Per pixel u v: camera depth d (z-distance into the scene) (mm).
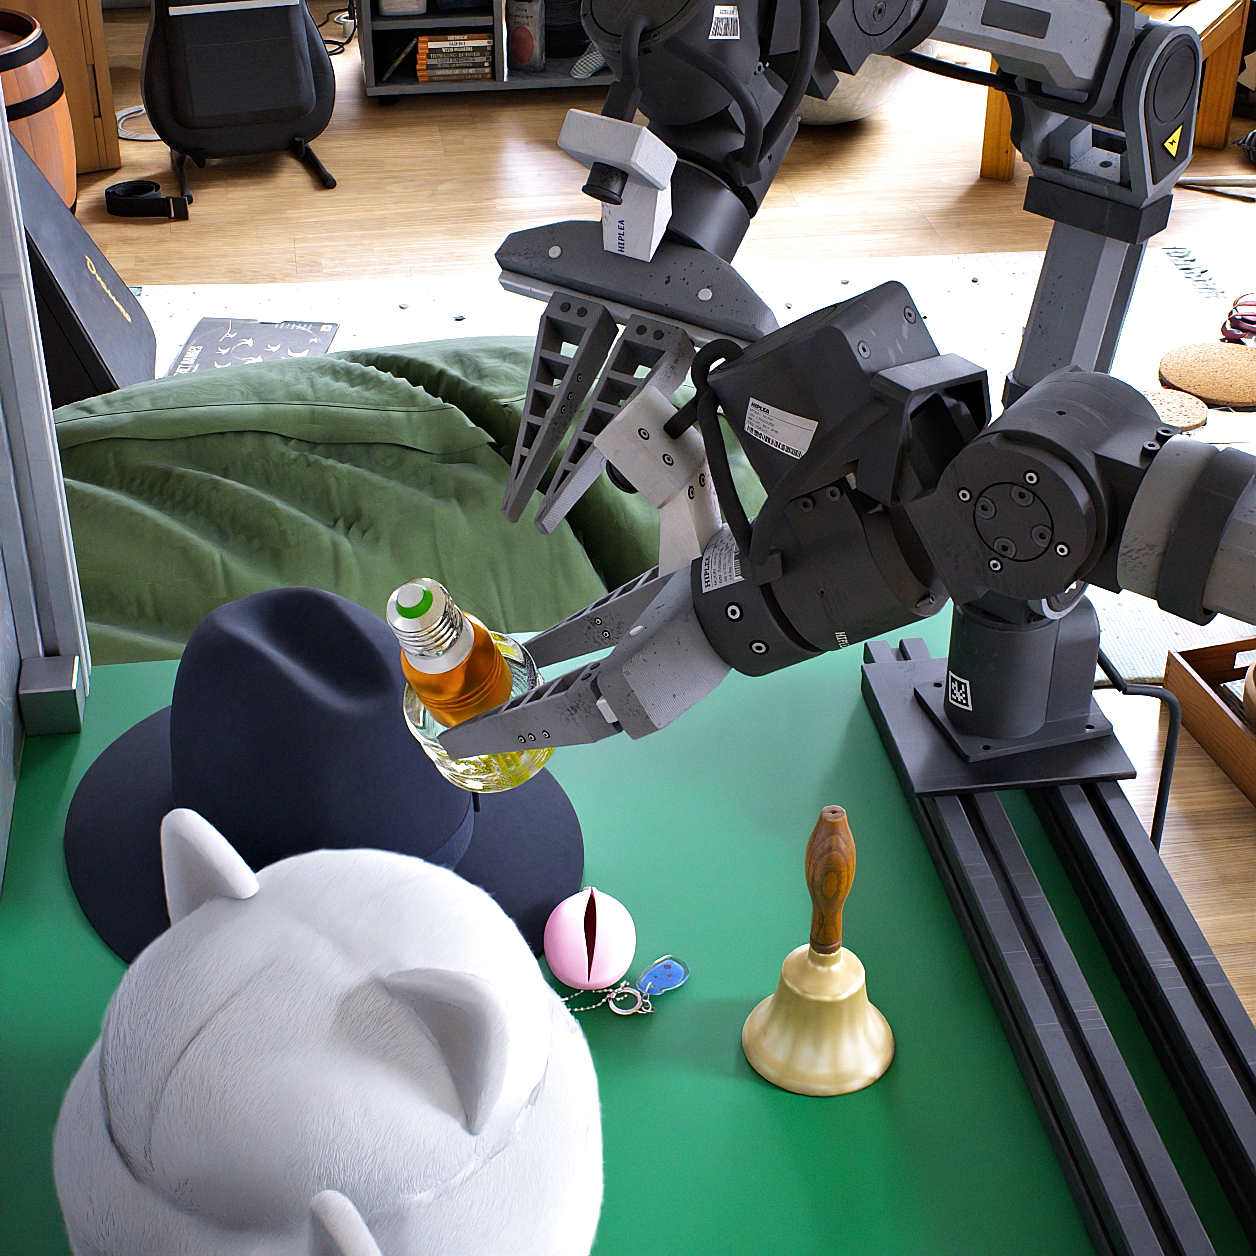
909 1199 1105
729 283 907
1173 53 1143
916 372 756
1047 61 1099
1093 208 1213
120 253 4372
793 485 754
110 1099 967
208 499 2611
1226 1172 1103
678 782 1396
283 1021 939
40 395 1350
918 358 780
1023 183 4706
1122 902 1237
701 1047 1195
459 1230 952
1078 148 1224
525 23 5042
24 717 1425
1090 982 1241
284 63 4600
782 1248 1078
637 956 1257
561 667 1504
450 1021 936
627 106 877
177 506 2629
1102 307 1235
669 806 1375
